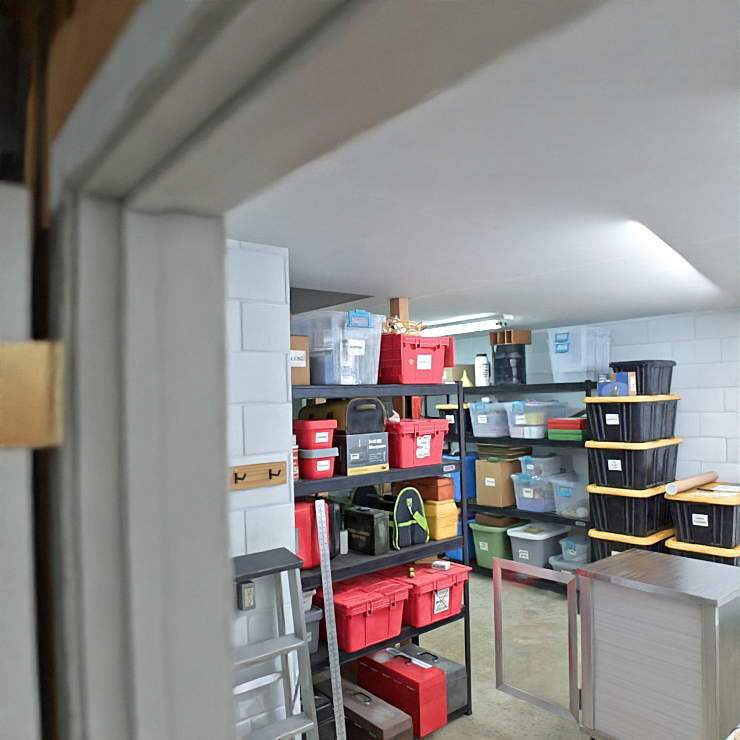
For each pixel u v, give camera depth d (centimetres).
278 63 33.4
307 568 276.2
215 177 50.7
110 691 52.3
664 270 312.7
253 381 233.9
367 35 29.2
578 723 288.5
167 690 55.6
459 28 30.5
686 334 492.3
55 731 57.8
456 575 318.1
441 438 326.7
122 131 42.9
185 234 59.5
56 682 54.6
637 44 104.3
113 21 43.0
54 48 60.3
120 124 41.3
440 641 437.0
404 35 29.3
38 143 66.5
